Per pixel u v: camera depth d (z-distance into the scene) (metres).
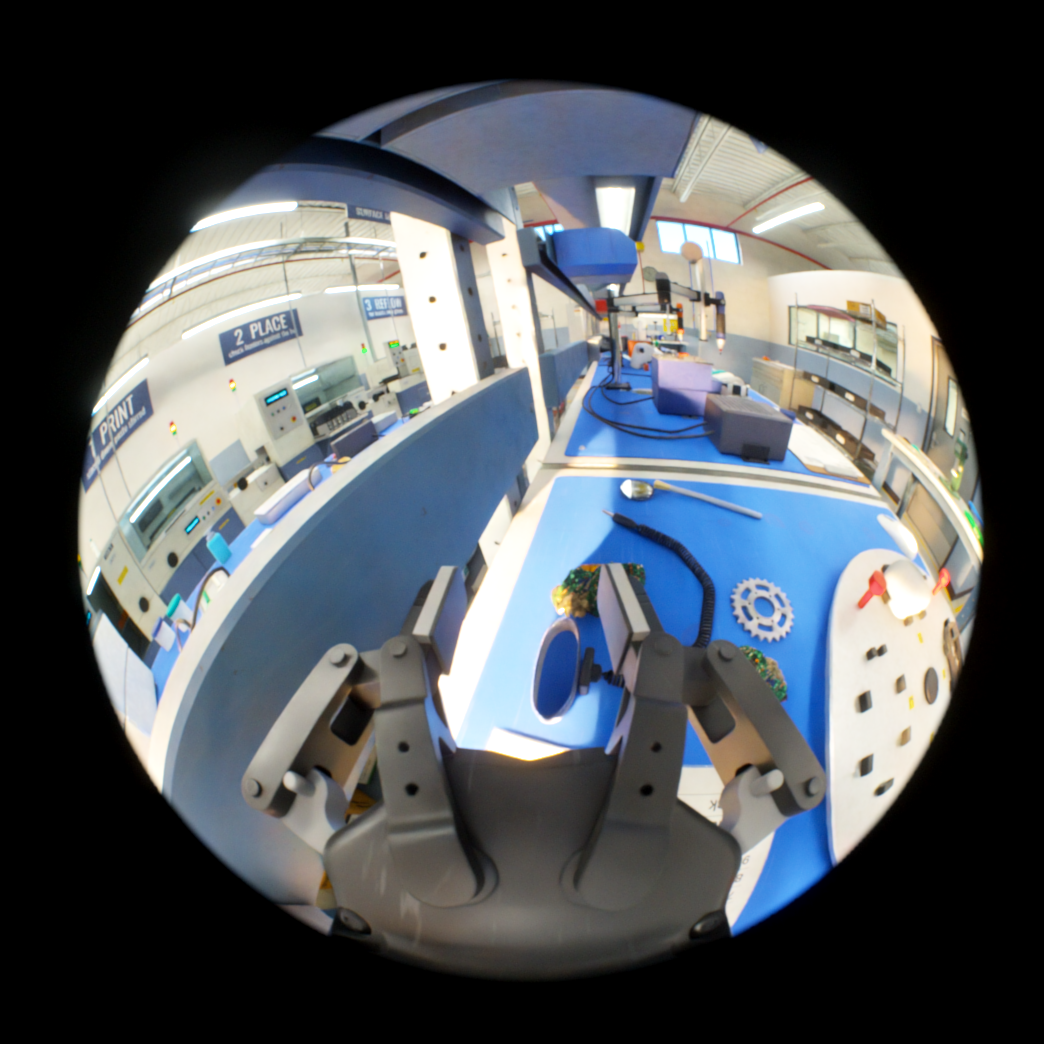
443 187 0.076
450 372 0.236
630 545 0.279
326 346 2.536
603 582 0.102
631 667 0.071
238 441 1.724
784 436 0.332
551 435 0.524
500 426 0.220
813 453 0.375
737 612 0.189
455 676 0.199
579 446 0.487
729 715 0.057
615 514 0.305
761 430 0.346
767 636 0.164
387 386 3.222
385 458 0.109
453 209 0.099
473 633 0.229
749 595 0.198
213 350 1.026
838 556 0.195
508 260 0.308
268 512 0.538
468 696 0.185
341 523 0.088
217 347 1.060
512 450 0.250
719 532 0.269
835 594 0.141
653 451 0.437
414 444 0.124
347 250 1.762
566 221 0.533
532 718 0.165
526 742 0.151
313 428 1.980
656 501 0.330
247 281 1.617
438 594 0.088
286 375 2.112
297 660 0.066
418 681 0.057
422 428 0.131
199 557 0.996
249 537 0.537
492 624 0.234
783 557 0.221
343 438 0.754
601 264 0.304
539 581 0.262
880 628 0.092
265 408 1.437
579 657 0.178
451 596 0.092
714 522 0.283
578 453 0.464
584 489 0.373
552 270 0.359
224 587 0.054
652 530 0.281
